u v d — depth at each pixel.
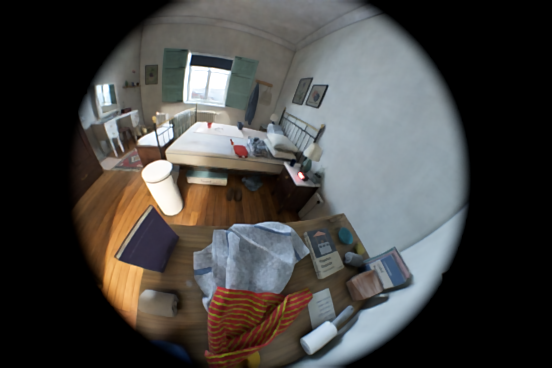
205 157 1.255
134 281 0.362
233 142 1.564
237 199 1.509
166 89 1.696
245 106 2.645
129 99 1.216
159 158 1.198
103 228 0.435
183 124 1.417
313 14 0.642
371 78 0.594
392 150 0.553
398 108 0.454
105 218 0.506
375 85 0.581
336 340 0.104
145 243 0.129
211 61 1.750
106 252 0.335
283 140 1.632
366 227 0.707
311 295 0.229
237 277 0.213
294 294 0.228
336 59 0.910
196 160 1.244
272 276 0.259
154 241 0.156
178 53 1.256
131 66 0.827
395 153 0.531
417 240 0.313
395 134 0.517
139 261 0.105
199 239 0.292
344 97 0.937
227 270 0.225
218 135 1.724
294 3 0.524
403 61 0.277
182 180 1.439
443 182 0.217
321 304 0.214
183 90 1.961
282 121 2.415
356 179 0.867
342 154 1.030
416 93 0.293
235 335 0.116
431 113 0.239
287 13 0.753
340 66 0.886
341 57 0.832
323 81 1.206
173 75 1.561
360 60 0.628
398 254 0.224
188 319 0.114
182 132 1.476
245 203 1.541
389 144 0.572
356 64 0.687
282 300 0.215
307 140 1.607
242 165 1.477
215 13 0.788
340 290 0.255
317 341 0.102
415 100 0.317
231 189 1.567
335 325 0.139
